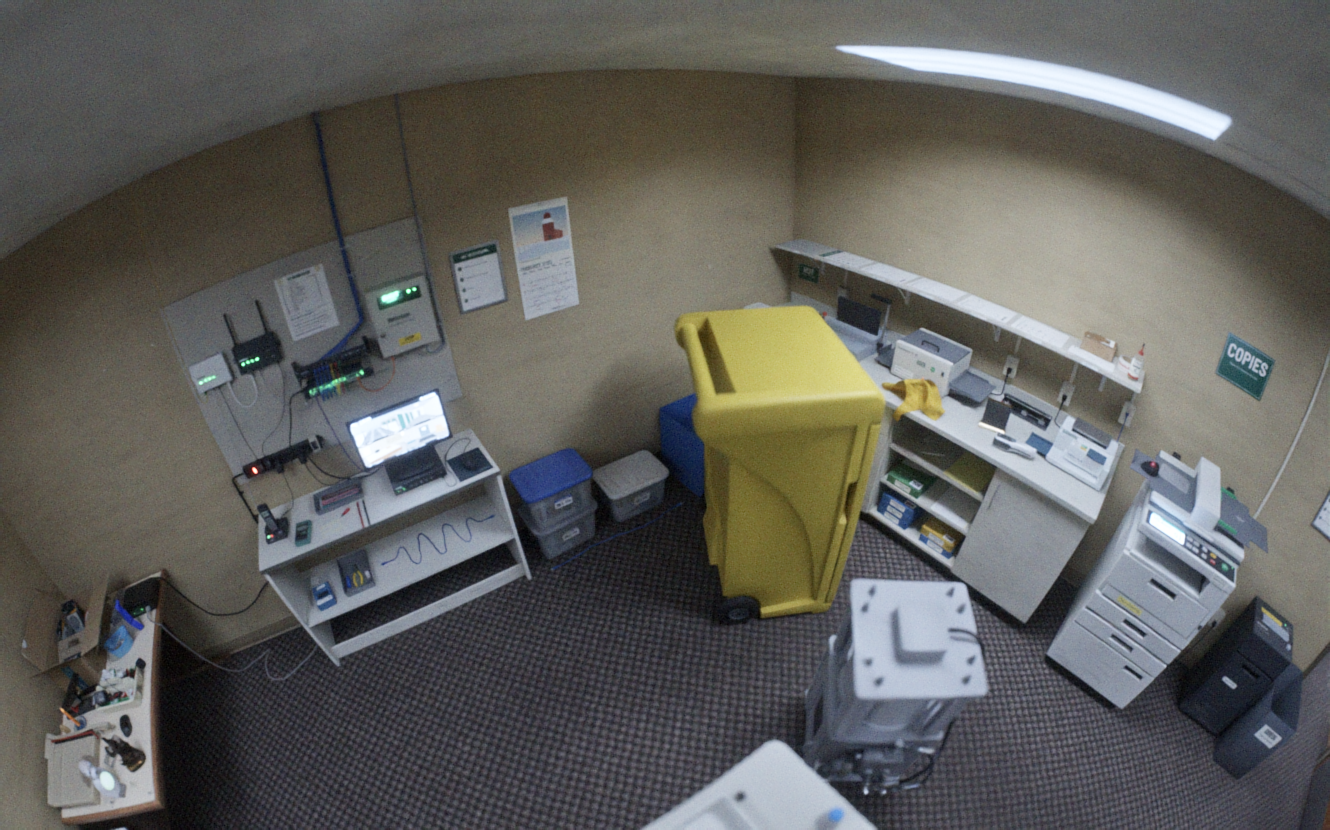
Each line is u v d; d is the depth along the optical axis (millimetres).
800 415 1716
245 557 2064
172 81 439
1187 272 1268
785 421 1728
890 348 2762
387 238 1916
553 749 1883
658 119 2379
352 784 1652
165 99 504
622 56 1635
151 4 201
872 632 1389
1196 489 1255
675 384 3271
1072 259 1787
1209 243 1118
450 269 2158
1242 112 325
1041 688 1742
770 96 2682
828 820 946
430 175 1916
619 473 3059
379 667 2210
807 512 1995
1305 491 801
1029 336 1926
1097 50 490
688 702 2054
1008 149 1849
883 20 772
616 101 2213
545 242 2361
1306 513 789
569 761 1835
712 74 2412
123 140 584
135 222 1239
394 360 2165
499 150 2032
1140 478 1729
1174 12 197
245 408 1820
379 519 2016
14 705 647
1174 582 1184
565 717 2018
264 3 341
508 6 684
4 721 533
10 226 547
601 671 2219
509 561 2830
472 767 1795
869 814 1484
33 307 1015
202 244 1465
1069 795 1235
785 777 1133
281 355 1836
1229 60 200
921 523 2660
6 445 1039
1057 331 1955
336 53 716
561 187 2278
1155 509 1330
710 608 2489
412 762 1789
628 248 2639
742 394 1734
